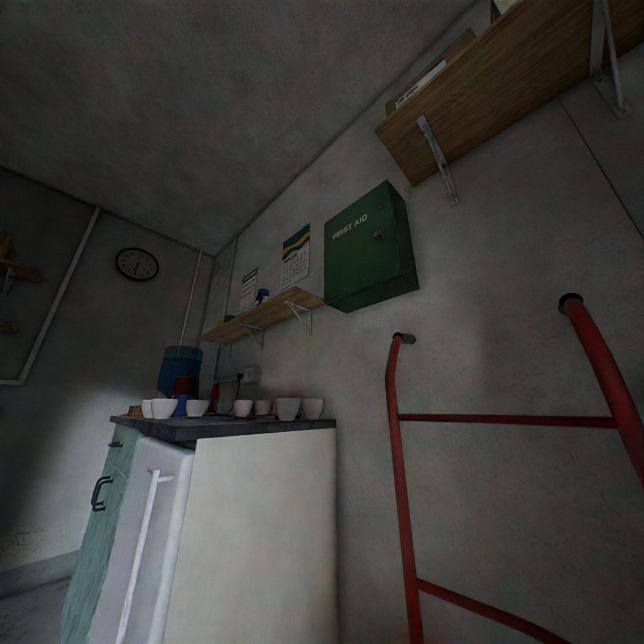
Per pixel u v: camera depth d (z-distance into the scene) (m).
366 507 0.740
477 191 0.753
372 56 1.115
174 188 1.786
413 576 0.440
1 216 1.566
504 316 0.617
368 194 0.900
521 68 0.608
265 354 1.383
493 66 0.604
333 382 0.966
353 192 1.197
